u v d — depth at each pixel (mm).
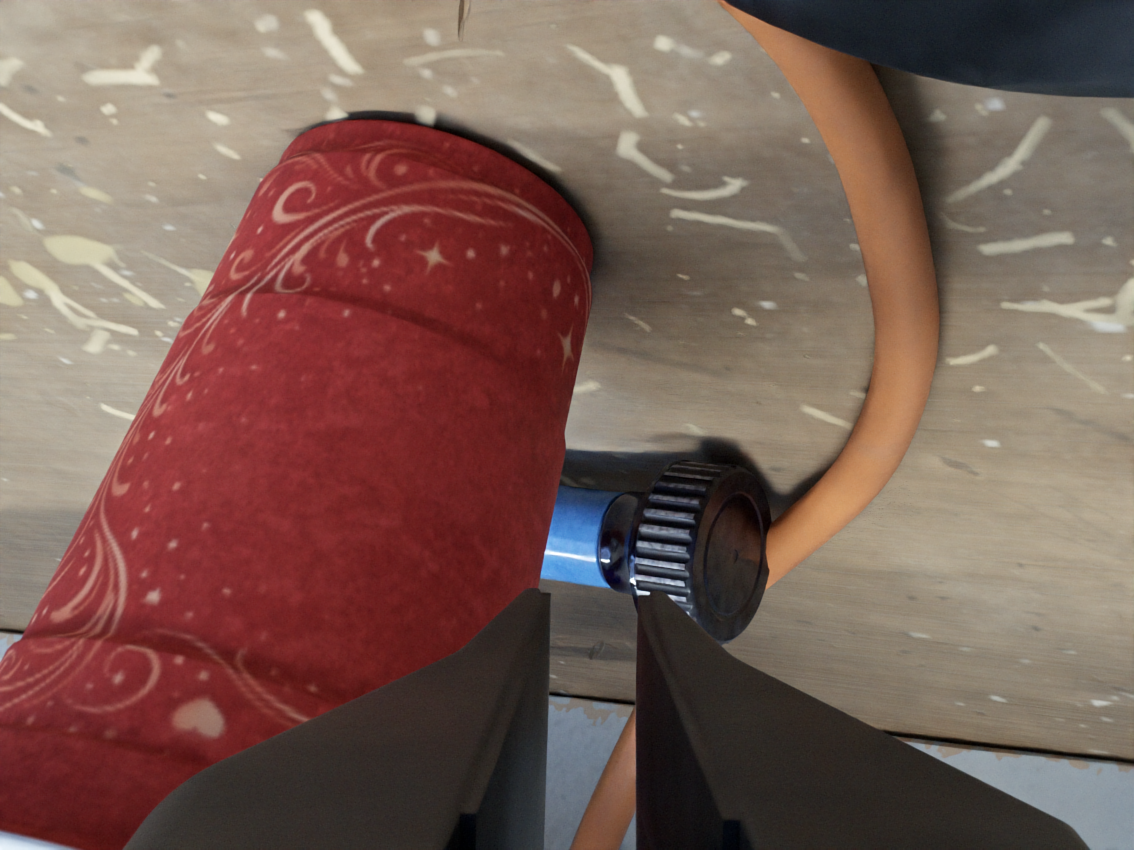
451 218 245
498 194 249
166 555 220
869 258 239
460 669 149
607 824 355
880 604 368
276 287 240
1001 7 89
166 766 204
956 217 240
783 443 314
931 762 126
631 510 321
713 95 231
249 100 262
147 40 255
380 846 107
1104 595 335
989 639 369
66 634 219
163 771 203
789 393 297
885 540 339
